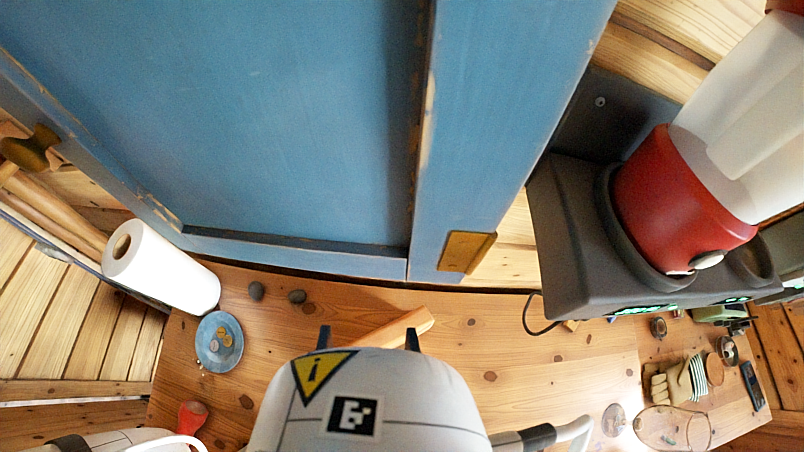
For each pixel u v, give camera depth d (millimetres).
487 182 89
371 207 123
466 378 383
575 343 407
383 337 319
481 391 371
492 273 418
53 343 381
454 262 148
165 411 297
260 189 114
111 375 566
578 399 352
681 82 100
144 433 105
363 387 60
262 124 80
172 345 364
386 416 52
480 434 56
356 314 433
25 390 278
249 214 137
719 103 58
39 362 332
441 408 59
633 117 124
